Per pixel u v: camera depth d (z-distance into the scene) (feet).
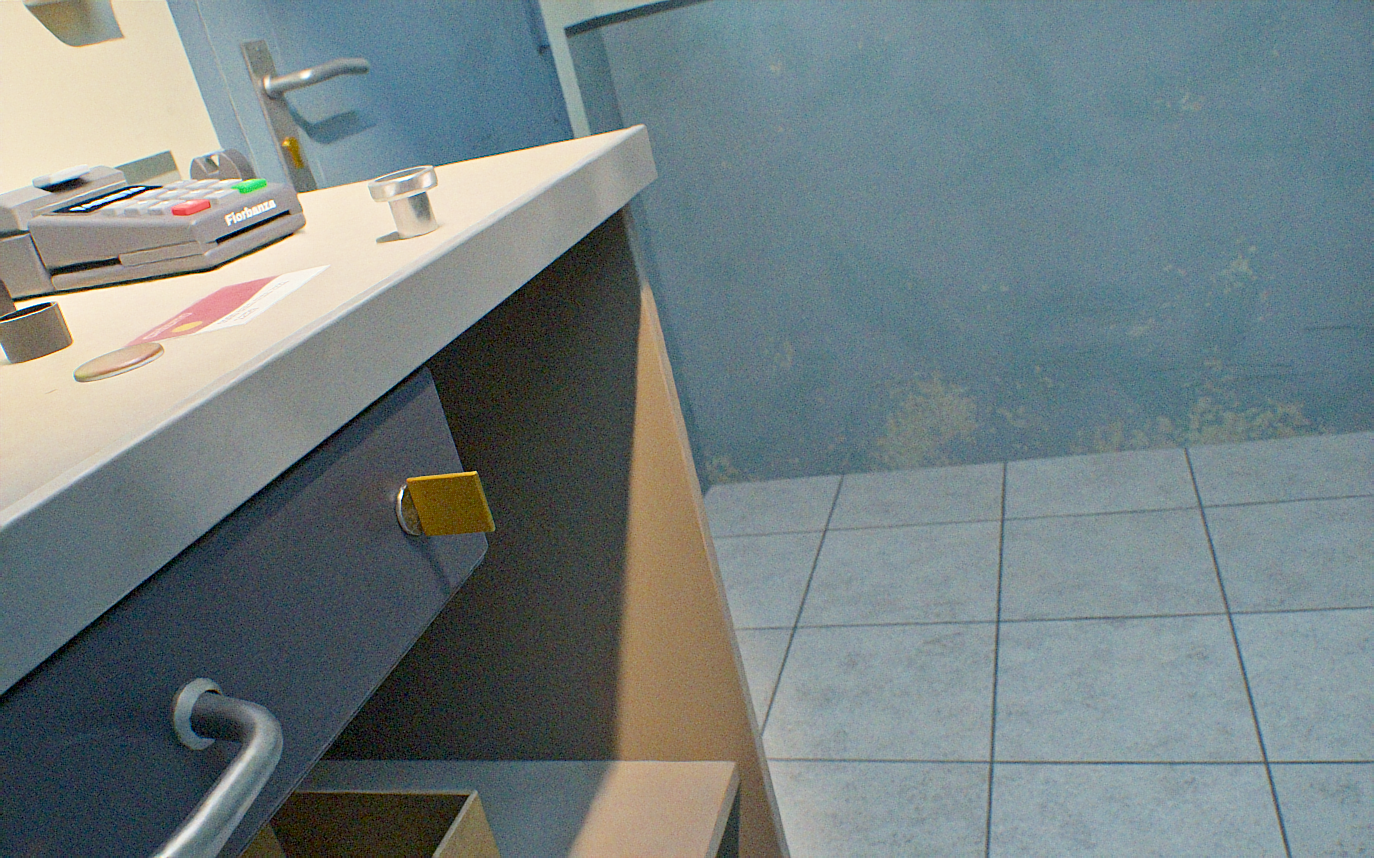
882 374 7.461
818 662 5.901
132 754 1.024
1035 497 6.960
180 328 1.487
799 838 4.787
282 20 4.130
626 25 6.970
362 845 2.848
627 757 3.101
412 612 1.452
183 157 3.602
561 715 3.104
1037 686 5.329
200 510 1.112
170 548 1.072
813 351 7.529
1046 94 6.464
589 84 6.774
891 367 7.422
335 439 1.342
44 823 0.932
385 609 1.399
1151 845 4.319
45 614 0.939
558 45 6.408
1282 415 6.849
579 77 6.642
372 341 1.404
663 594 2.831
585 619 2.937
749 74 6.884
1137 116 6.379
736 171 7.159
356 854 2.870
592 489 2.756
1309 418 6.810
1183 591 5.741
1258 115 6.201
